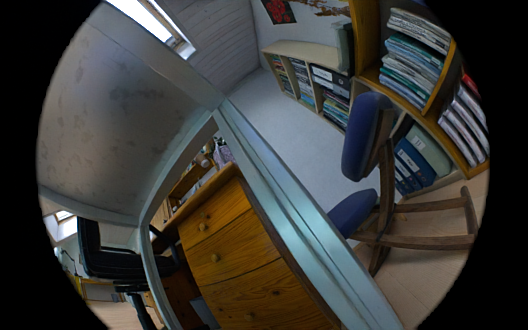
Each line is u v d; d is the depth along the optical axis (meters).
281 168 0.120
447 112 0.121
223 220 0.450
